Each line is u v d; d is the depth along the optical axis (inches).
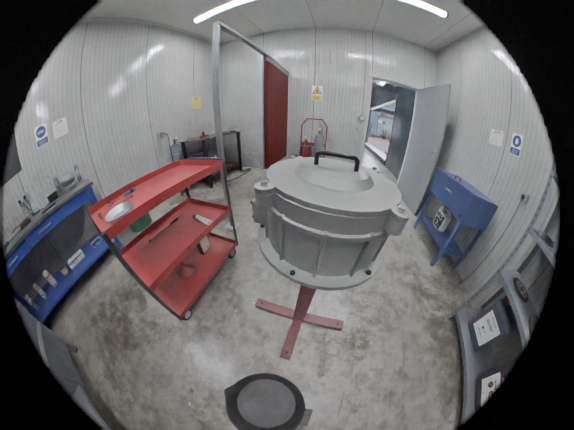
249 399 17.60
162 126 72.28
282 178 13.08
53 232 20.84
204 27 49.05
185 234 34.68
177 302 31.49
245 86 98.36
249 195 91.64
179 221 38.97
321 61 73.40
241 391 19.04
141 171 68.00
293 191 11.02
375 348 25.89
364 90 75.36
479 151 29.71
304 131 106.35
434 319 27.18
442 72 38.71
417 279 41.11
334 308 37.27
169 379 17.47
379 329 30.03
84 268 28.02
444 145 56.51
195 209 44.24
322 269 12.55
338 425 11.18
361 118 86.06
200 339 28.45
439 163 63.23
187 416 10.84
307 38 65.07
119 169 54.08
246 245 57.93
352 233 10.01
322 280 12.61
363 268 13.42
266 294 41.48
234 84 99.21
